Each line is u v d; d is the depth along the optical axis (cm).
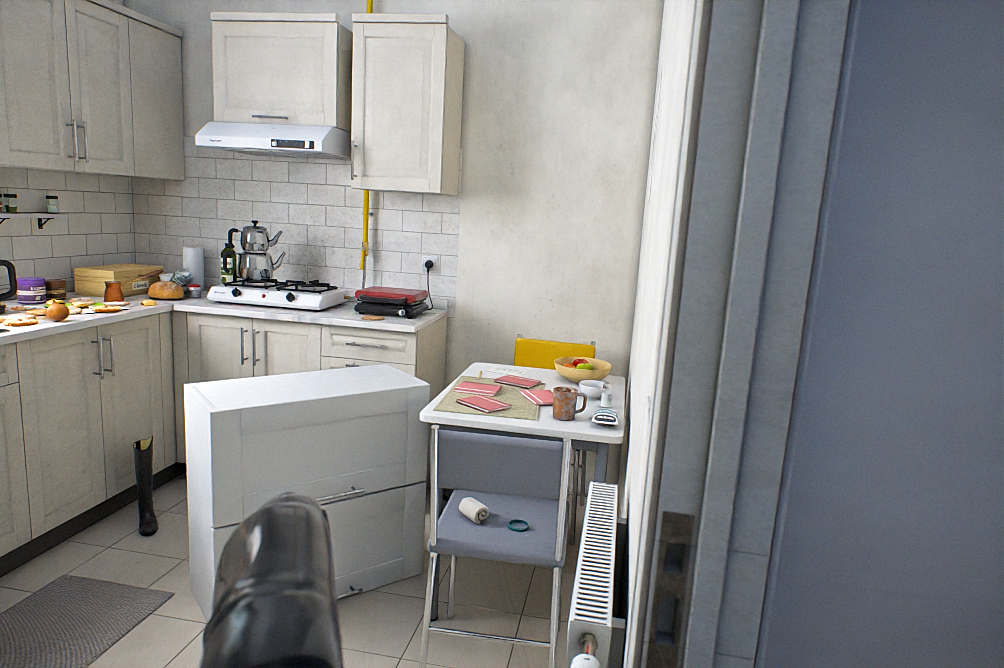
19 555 247.0
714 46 63.9
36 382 240.1
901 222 76.2
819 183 64.3
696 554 73.0
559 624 225.8
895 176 75.5
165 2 333.7
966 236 75.3
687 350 69.4
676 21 144.2
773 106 62.8
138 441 285.1
